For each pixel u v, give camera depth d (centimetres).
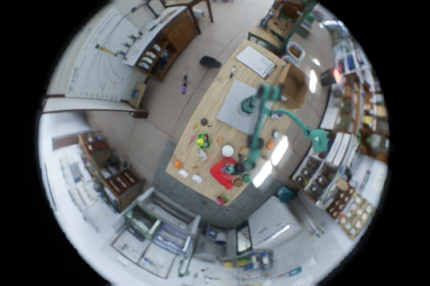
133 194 168.2
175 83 154.0
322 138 25.5
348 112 61.4
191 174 85.8
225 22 114.4
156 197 204.7
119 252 47.6
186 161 84.0
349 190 42.3
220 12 105.3
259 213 164.9
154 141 179.2
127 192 140.5
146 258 70.7
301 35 87.4
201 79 148.6
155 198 205.1
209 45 132.9
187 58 142.4
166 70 147.8
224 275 91.7
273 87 27.4
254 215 173.2
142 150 187.4
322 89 117.3
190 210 201.6
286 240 98.2
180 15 63.2
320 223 67.6
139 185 183.9
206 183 85.9
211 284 62.6
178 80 152.5
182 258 112.0
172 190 196.3
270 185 169.2
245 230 184.6
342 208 40.3
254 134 35.5
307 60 109.2
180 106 161.0
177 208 202.5
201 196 189.9
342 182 54.2
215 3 93.6
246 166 39.0
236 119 71.8
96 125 203.8
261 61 60.7
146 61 98.6
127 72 102.5
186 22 83.0
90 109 53.6
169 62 137.6
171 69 149.2
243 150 76.8
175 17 62.0
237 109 69.8
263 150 74.9
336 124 87.7
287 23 41.8
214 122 75.3
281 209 127.2
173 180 190.3
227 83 68.5
